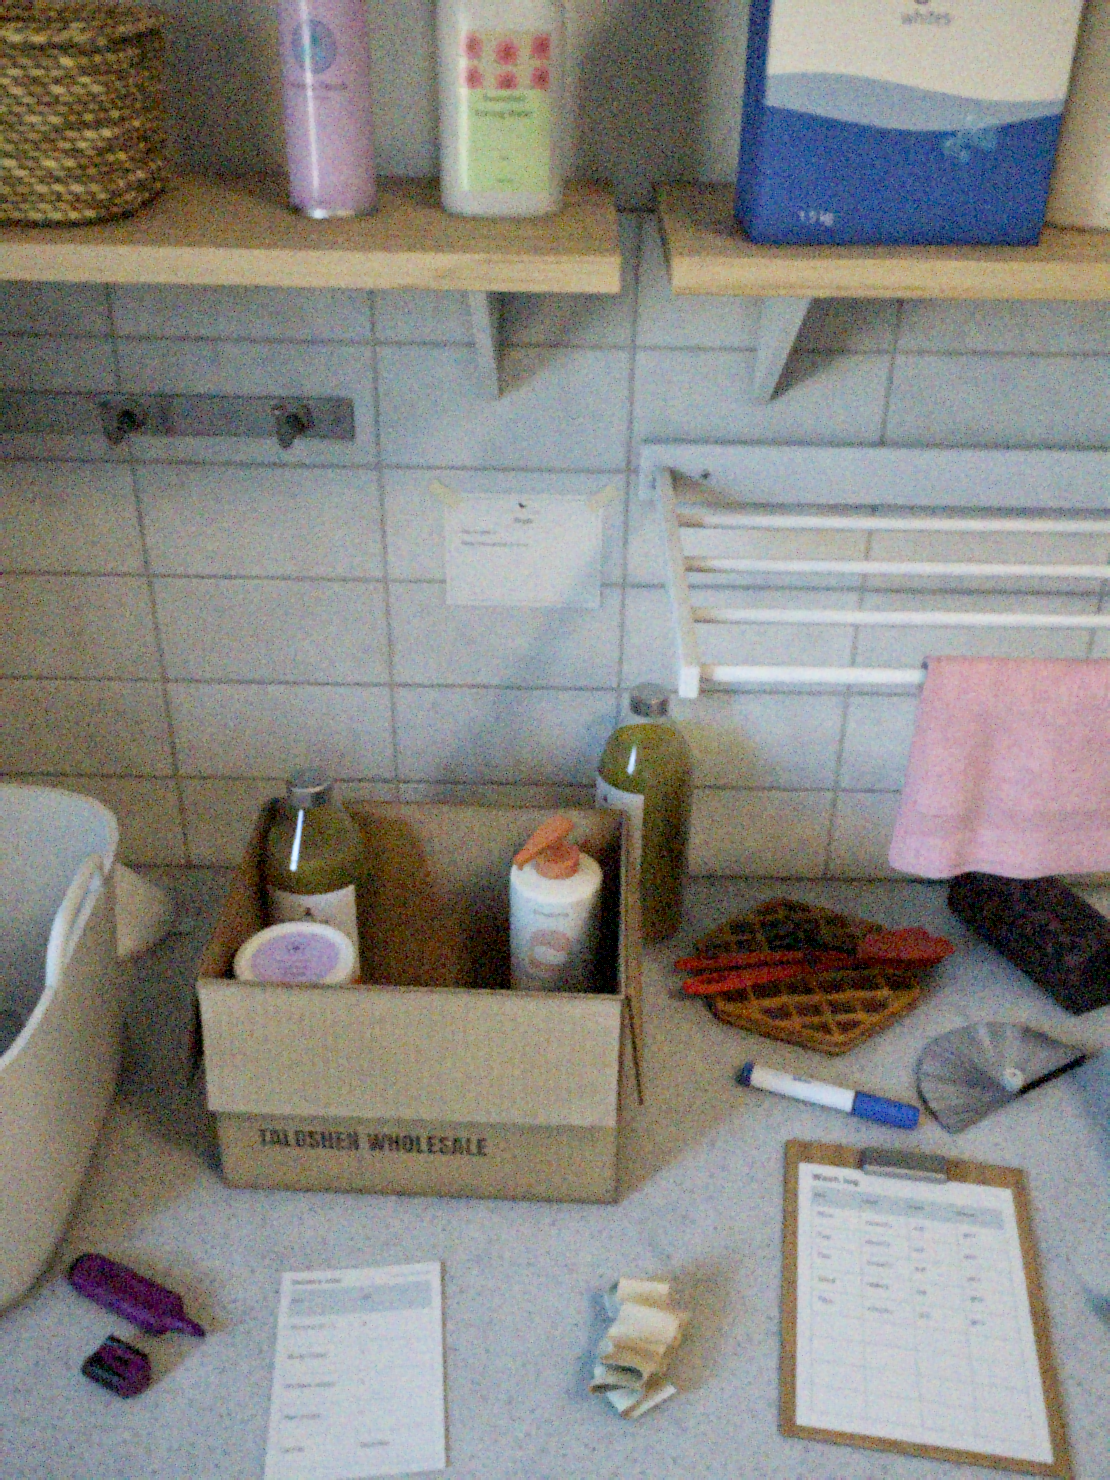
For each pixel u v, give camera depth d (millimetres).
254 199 976
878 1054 1168
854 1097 1103
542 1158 1008
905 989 1219
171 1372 912
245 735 1298
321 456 1165
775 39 824
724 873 1369
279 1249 994
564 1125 992
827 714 1280
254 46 1022
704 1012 1208
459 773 1316
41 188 873
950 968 1263
